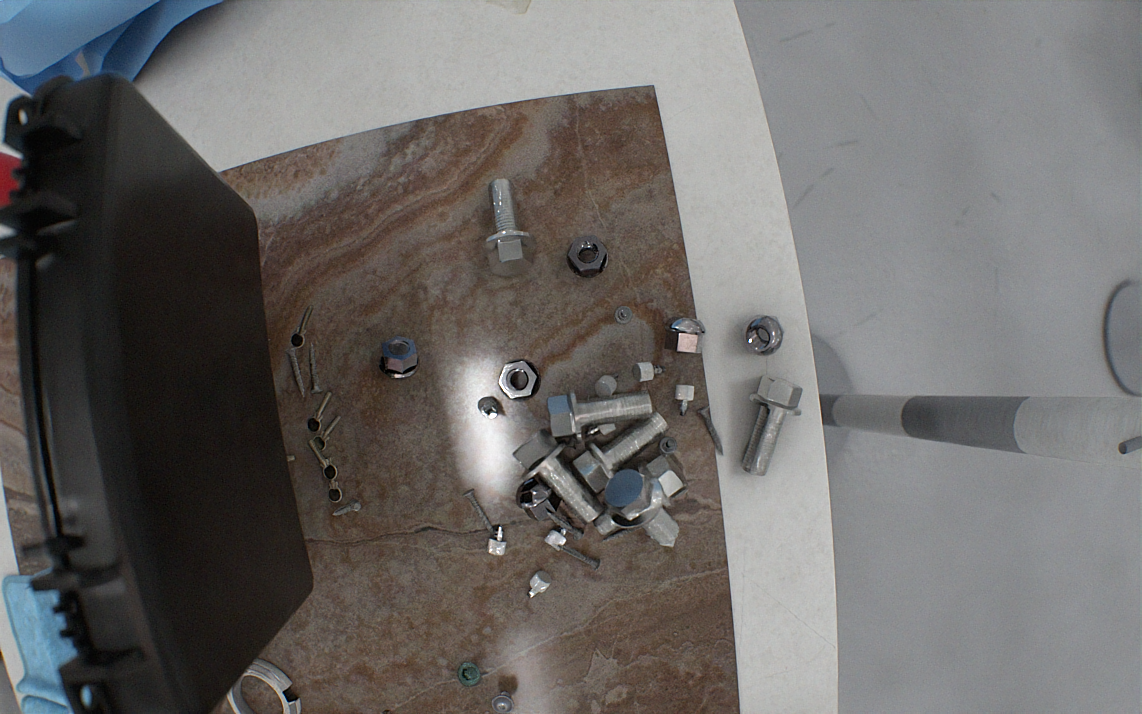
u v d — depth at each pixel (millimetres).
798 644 337
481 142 347
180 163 175
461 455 341
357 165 347
